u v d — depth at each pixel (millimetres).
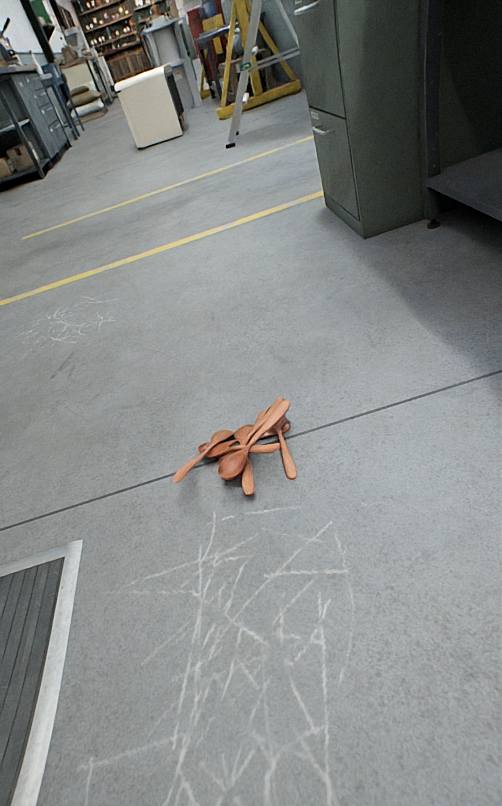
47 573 919
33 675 768
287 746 603
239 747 617
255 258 1837
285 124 3703
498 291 1217
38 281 2393
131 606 816
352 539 794
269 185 2547
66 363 1600
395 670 632
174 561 861
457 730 573
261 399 1151
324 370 1169
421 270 1408
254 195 2484
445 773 552
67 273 2361
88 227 2962
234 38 4870
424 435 922
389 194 1609
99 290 2051
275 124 3821
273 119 4016
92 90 9709
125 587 849
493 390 961
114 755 653
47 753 682
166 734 652
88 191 3887
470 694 594
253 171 2873
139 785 621
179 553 871
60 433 1285
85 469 1136
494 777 544
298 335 1326
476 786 542
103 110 9674
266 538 843
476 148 1568
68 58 10093
